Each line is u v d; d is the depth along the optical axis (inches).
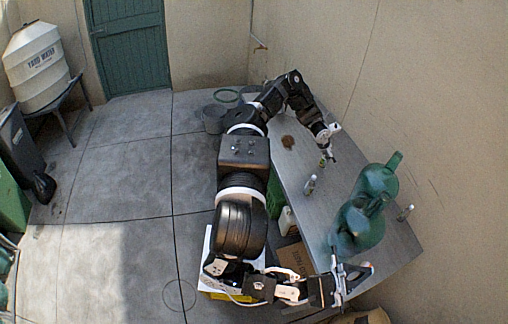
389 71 30.22
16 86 48.90
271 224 55.35
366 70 35.90
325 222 29.46
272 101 23.75
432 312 19.33
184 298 46.35
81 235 53.61
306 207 31.27
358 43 35.98
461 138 18.47
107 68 97.61
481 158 15.21
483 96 13.69
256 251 13.41
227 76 119.75
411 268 27.20
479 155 15.53
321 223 29.34
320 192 33.36
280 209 53.86
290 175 35.62
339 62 43.56
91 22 75.42
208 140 89.94
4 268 30.27
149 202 66.65
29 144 58.19
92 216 59.42
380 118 34.84
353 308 41.79
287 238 52.55
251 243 13.25
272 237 52.65
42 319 27.97
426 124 24.68
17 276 33.63
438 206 22.95
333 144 41.98
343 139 43.39
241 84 125.81
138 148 84.09
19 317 23.15
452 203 20.25
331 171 36.72
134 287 46.07
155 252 54.77
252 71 111.70
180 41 97.89
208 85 120.76
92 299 40.00
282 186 34.39
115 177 72.37
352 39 37.33
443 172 22.12
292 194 32.89
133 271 49.41
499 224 11.26
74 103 99.84
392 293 30.88
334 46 43.81
